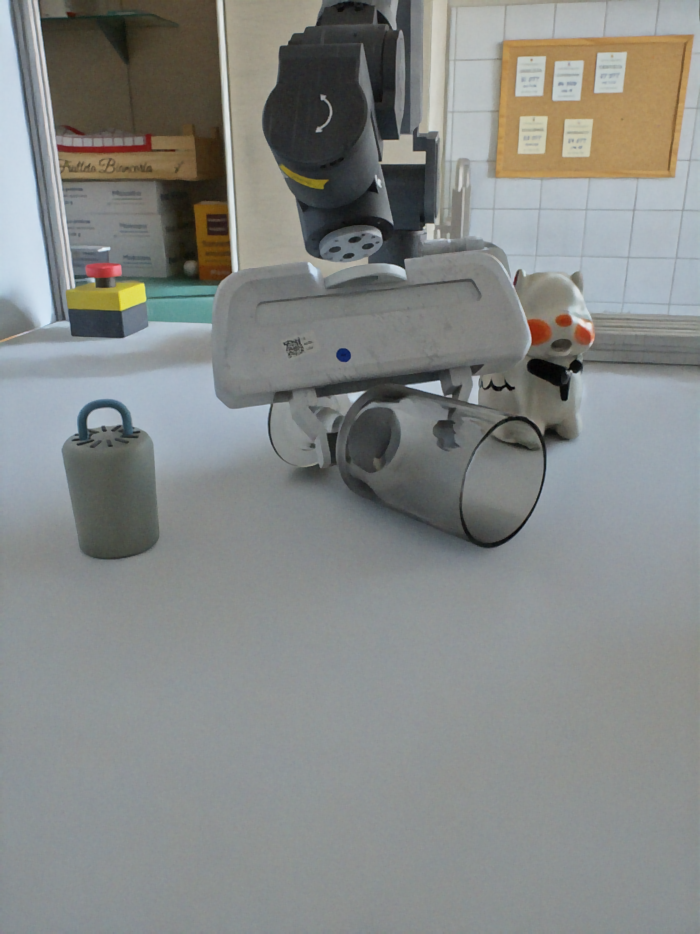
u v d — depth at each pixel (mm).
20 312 932
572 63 2415
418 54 741
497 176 2571
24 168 922
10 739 280
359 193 465
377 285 482
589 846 235
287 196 2333
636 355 785
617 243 2587
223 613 357
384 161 2243
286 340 463
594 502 471
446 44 2485
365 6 506
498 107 2513
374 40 485
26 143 922
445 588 377
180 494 484
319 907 216
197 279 2581
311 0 2132
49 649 331
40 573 392
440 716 290
